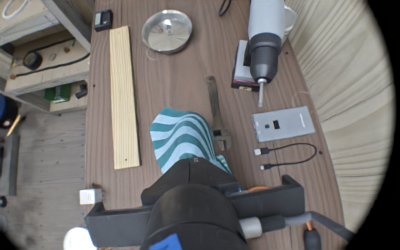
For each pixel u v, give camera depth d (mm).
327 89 394
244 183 422
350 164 345
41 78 1042
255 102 478
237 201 115
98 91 553
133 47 587
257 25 294
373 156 278
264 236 380
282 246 367
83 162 1427
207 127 421
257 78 284
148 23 565
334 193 384
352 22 283
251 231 99
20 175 1466
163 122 476
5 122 1449
